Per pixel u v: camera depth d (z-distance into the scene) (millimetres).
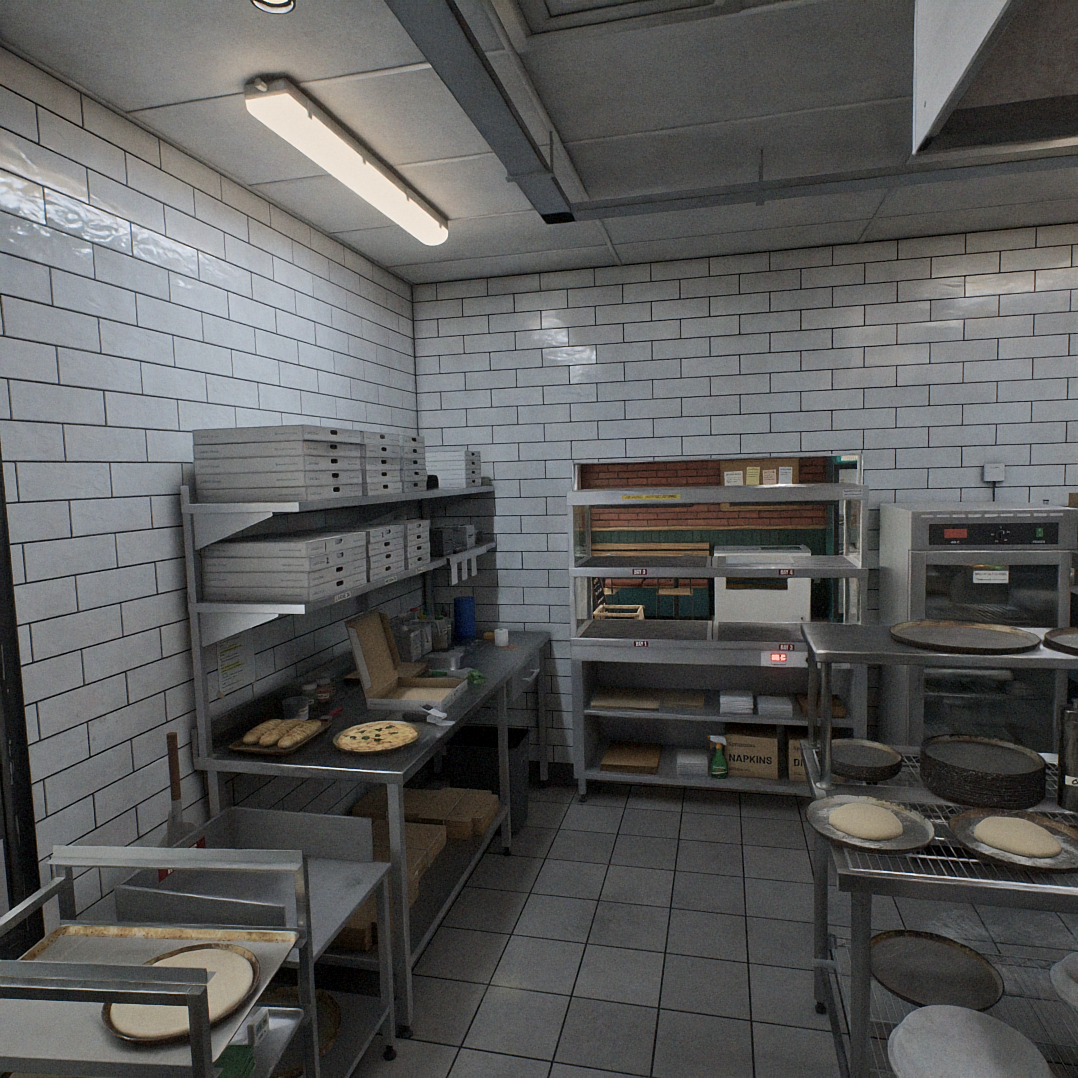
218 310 2684
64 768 2043
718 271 3960
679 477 9256
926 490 3822
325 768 2403
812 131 2516
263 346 2945
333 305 3485
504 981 2717
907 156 2743
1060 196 3212
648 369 4090
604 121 2398
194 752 2514
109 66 1998
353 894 2178
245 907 1904
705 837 3730
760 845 3636
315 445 2450
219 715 2642
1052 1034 2391
